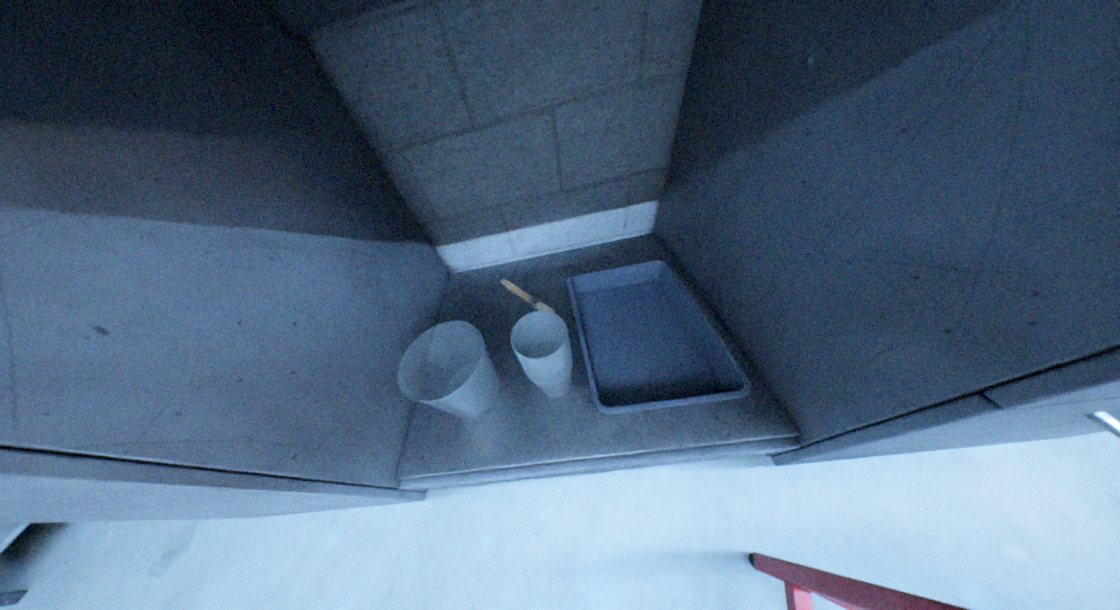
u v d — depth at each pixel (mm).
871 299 268
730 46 388
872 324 271
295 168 375
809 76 289
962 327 210
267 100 352
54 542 741
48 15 197
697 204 543
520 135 603
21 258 171
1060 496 433
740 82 382
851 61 250
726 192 451
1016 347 187
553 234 823
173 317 233
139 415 205
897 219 238
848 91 257
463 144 609
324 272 392
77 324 186
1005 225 182
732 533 482
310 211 387
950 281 212
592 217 784
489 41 481
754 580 440
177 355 231
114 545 701
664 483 550
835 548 445
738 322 480
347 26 457
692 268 608
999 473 464
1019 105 169
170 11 268
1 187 168
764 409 414
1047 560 395
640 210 777
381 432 447
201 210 264
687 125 528
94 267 197
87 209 199
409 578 532
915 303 236
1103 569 381
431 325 678
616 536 511
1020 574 392
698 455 406
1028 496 440
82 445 180
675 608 437
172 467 219
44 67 191
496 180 680
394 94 531
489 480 450
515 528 551
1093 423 295
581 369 526
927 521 444
